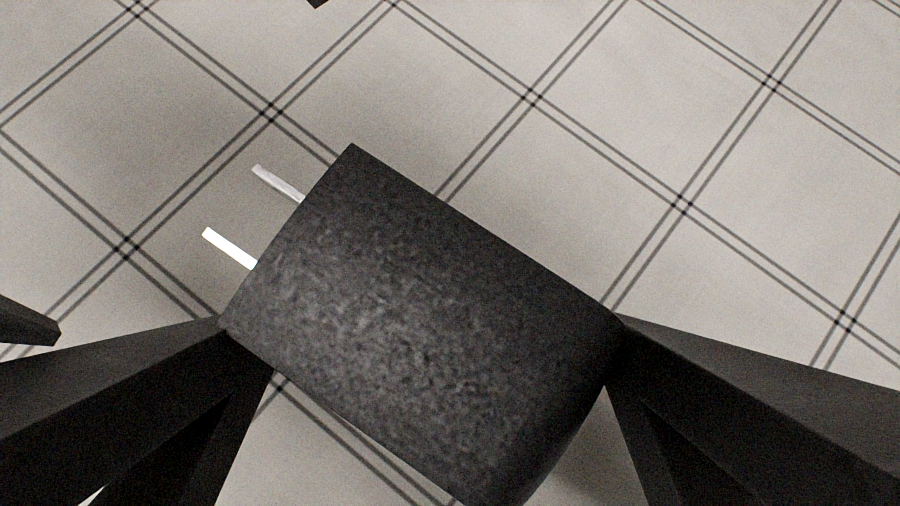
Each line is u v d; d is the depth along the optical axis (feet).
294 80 0.937
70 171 0.867
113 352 0.242
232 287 0.833
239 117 0.911
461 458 0.273
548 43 0.989
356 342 0.283
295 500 0.757
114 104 0.904
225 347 0.290
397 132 0.922
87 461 0.197
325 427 0.786
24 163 0.866
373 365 0.281
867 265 0.908
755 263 0.897
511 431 0.273
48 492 0.181
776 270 0.896
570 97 0.961
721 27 1.023
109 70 0.920
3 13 0.937
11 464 0.166
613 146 0.940
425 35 0.978
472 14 0.996
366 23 0.977
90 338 0.799
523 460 0.273
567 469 0.791
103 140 0.885
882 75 1.016
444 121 0.933
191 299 0.824
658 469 0.286
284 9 0.974
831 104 0.991
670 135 0.953
